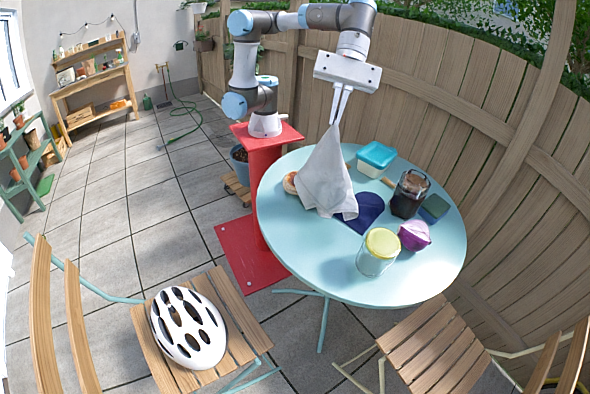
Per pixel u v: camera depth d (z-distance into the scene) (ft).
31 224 3.773
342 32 1.183
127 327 2.775
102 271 3.409
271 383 2.535
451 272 1.395
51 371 0.477
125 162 6.075
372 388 2.478
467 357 1.557
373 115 3.389
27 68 4.061
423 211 1.763
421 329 1.857
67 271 1.130
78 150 6.654
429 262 1.462
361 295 1.280
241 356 1.652
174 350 1.312
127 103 8.357
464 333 1.763
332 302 3.544
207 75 9.568
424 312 1.994
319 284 1.327
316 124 4.654
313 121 4.696
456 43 1.833
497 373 2.249
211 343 1.426
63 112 6.771
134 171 5.752
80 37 5.354
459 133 2.329
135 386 2.110
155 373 1.393
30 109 4.784
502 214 2.118
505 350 2.219
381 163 1.992
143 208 4.740
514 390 1.860
